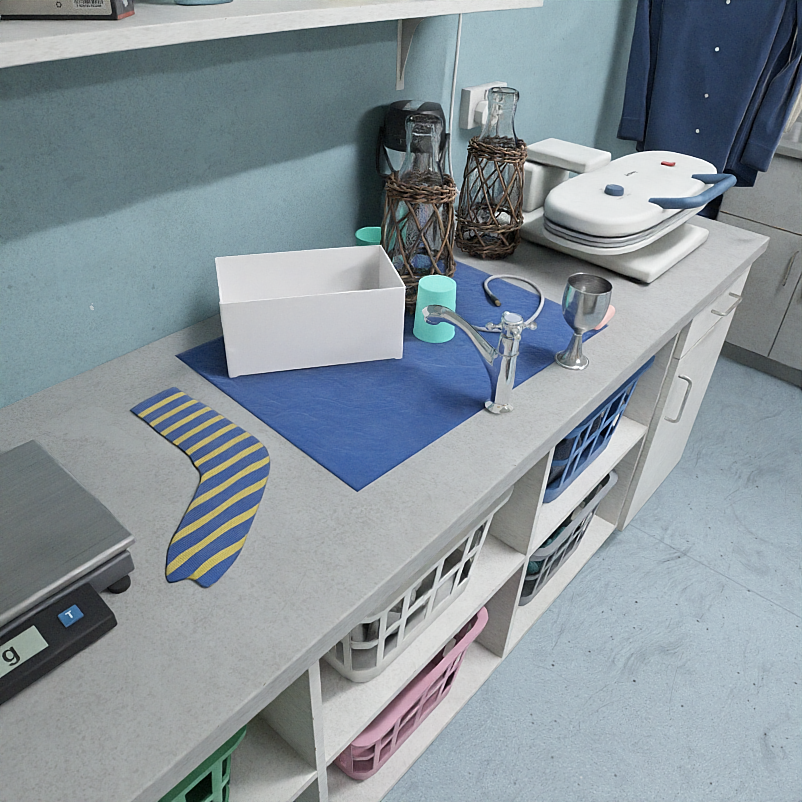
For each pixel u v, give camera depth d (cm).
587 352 119.4
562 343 121.3
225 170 113.3
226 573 77.2
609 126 216.4
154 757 59.9
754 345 269.0
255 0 91.8
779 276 251.2
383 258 118.7
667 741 149.7
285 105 116.9
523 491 124.4
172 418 98.9
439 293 114.3
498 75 159.9
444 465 93.8
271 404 103.3
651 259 143.6
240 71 107.3
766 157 179.4
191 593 74.7
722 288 149.1
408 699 117.5
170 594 74.5
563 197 136.5
